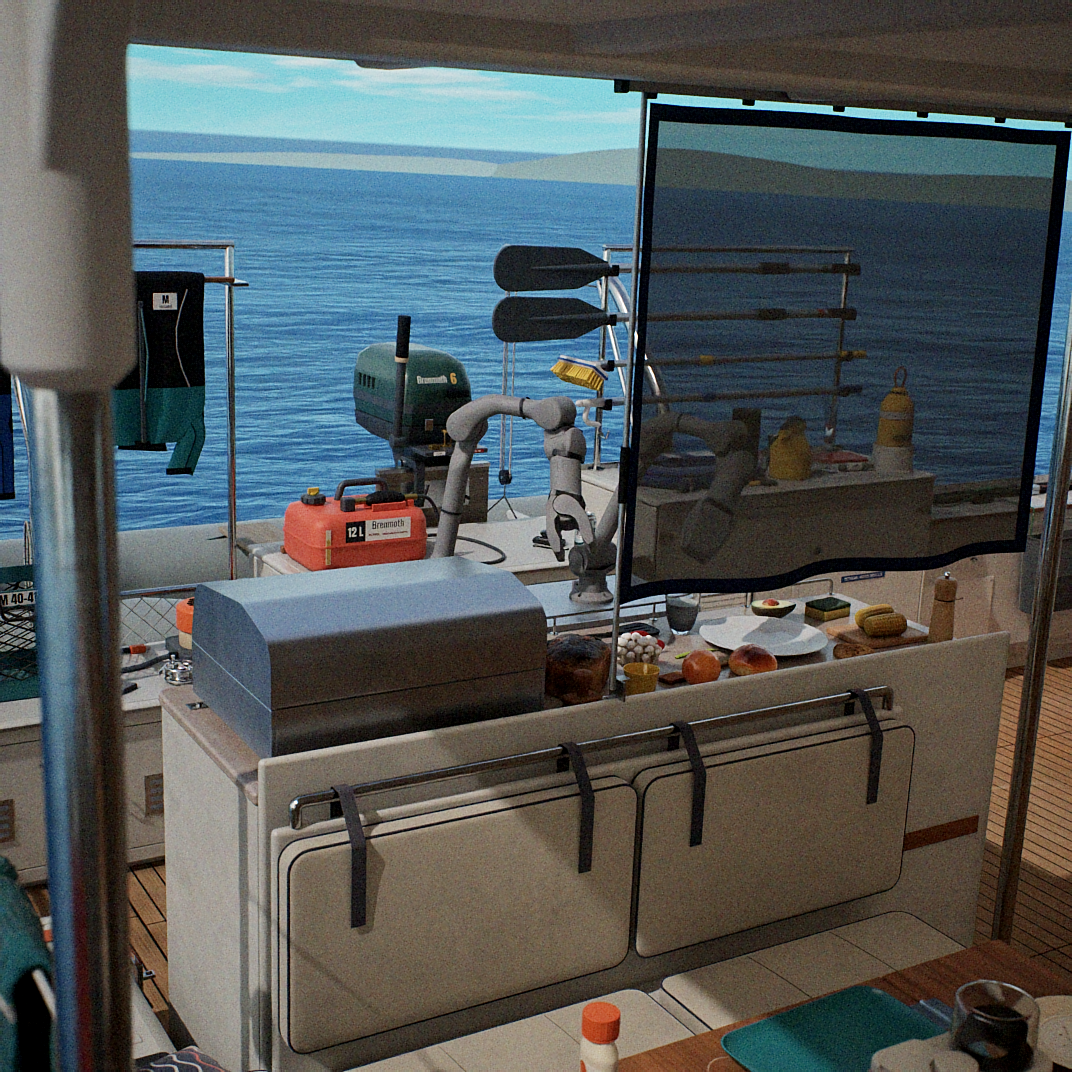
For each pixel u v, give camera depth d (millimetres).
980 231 2875
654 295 2565
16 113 716
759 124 2562
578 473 3088
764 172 2584
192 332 4107
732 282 2624
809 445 2798
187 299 4077
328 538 4179
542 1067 2439
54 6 666
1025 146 2944
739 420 2688
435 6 1505
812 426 2794
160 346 4066
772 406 2698
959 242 2836
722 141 2561
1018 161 2941
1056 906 4068
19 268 735
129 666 4171
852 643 3299
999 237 2948
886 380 2871
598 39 1616
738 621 3383
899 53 1842
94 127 716
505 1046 2501
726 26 1427
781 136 2574
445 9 1531
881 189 2776
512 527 4863
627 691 2899
